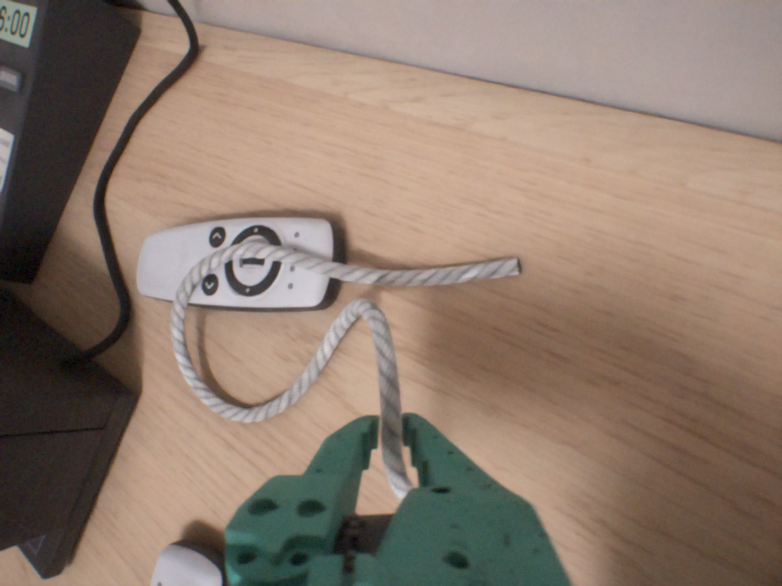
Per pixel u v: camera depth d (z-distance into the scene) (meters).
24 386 0.248
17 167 0.335
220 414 0.261
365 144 0.258
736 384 0.170
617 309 0.191
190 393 0.282
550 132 0.215
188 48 0.339
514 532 0.102
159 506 0.277
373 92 0.262
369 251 0.246
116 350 0.317
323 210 0.263
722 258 0.179
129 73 0.364
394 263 0.238
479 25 0.199
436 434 0.154
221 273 0.258
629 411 0.183
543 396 0.198
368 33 0.251
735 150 0.183
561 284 0.202
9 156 0.334
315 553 0.091
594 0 0.156
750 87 0.163
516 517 0.106
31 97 0.327
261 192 0.285
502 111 0.227
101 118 0.366
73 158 0.361
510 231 0.215
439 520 0.095
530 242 0.211
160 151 0.332
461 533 0.093
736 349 0.172
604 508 0.181
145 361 0.303
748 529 0.162
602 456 0.185
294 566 0.088
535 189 0.214
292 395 0.242
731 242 0.178
